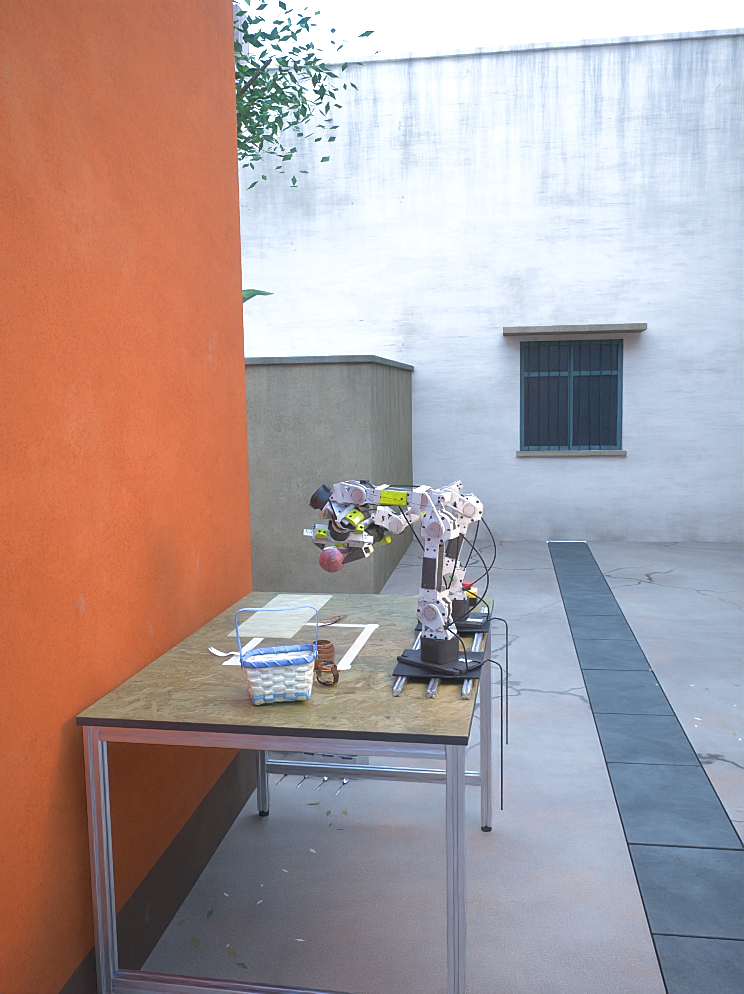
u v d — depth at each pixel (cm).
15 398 192.0
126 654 247.9
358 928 275.3
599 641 586.1
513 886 297.3
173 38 283.0
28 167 197.3
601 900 288.2
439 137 949.8
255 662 213.5
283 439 704.6
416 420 987.8
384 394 768.1
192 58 300.0
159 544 271.4
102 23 233.3
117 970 222.9
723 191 914.7
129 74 250.0
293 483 707.5
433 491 239.4
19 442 193.6
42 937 203.1
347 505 245.4
